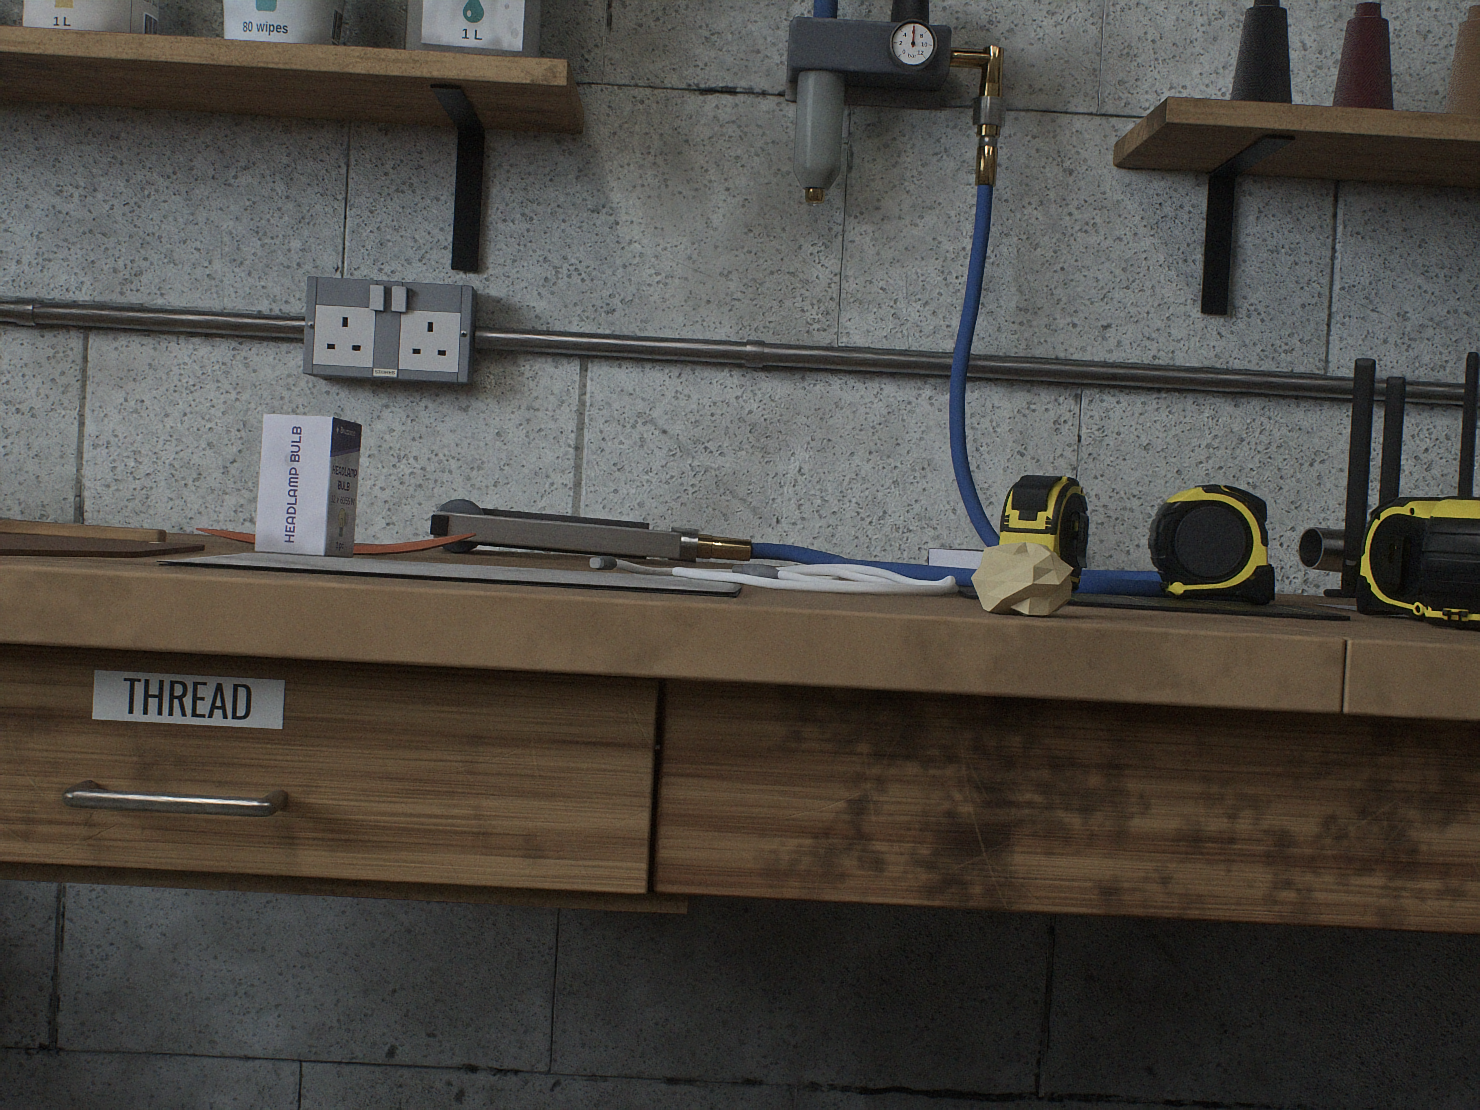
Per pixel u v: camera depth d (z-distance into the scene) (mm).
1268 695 1046
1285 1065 1875
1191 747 1096
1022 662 1043
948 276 1851
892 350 1834
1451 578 1216
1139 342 1857
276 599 1033
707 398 1849
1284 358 1860
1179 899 1098
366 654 1035
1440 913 1102
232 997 1850
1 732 1076
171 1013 1849
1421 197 1860
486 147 1839
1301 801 1098
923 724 1093
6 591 1030
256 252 1836
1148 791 1096
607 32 1839
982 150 1795
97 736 1077
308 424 1347
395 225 1838
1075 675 1044
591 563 1313
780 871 1093
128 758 1078
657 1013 1860
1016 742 1094
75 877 1109
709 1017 1862
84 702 1077
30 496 1836
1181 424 1859
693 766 1090
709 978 1861
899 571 1558
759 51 1843
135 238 1834
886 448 1854
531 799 1083
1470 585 1209
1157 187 1854
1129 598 1382
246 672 1078
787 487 1853
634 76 1841
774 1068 1864
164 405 1837
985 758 1094
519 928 1855
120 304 1836
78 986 1847
